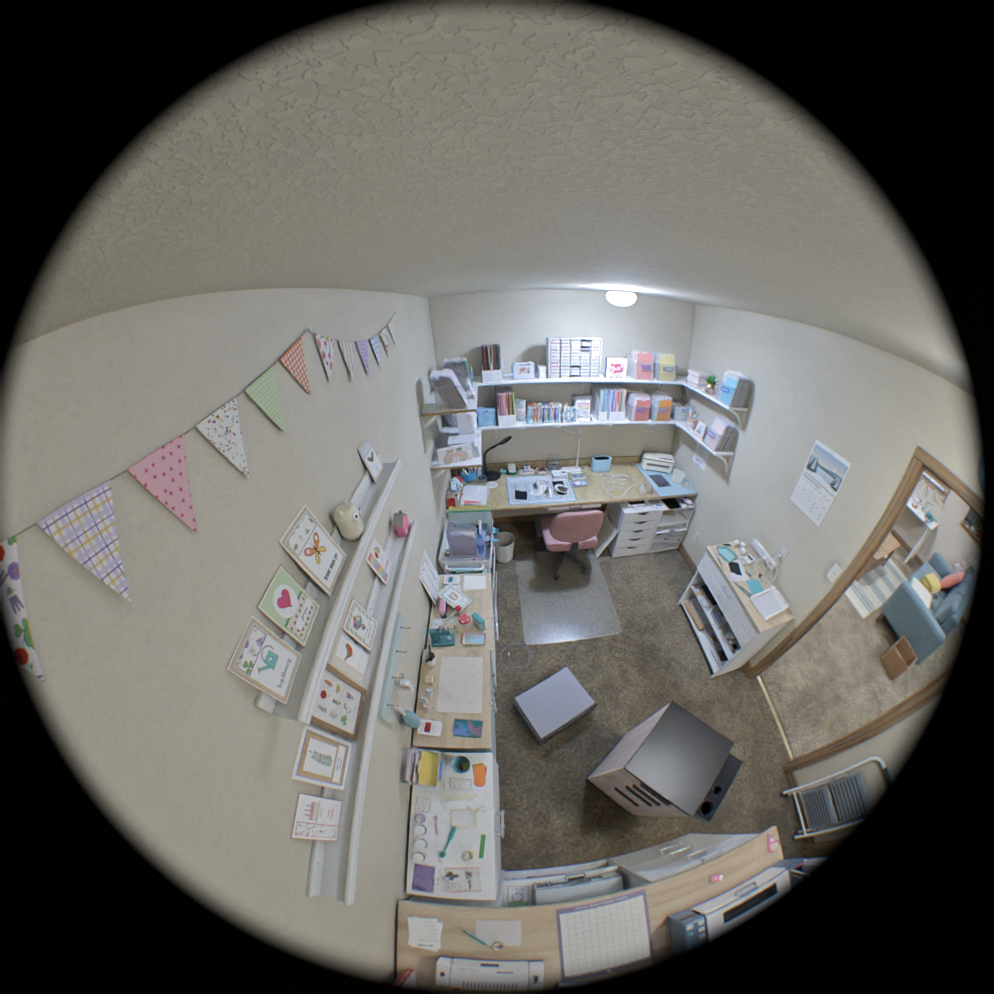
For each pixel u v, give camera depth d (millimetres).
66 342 89
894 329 221
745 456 1830
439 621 1603
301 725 448
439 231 347
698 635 1975
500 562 3016
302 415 611
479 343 2387
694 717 954
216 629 318
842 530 963
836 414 955
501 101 76
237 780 241
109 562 162
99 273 71
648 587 2552
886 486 660
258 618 418
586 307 2188
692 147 86
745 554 1790
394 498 1267
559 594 2626
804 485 1262
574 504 2579
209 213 105
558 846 989
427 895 483
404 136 102
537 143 121
